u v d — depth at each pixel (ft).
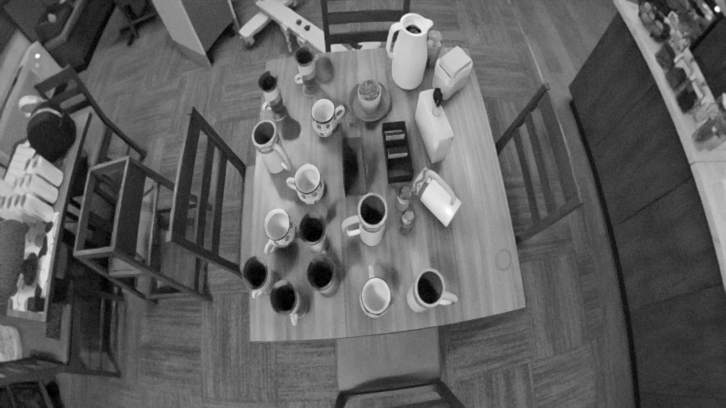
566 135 6.317
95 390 4.266
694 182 3.063
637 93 4.170
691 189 3.132
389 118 3.352
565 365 4.703
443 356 4.834
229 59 6.881
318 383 4.676
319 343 4.887
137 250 3.646
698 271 2.995
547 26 7.605
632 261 4.615
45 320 2.447
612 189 5.180
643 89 3.999
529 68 6.946
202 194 3.127
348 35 4.297
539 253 5.403
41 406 3.399
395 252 2.880
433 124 2.860
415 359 3.411
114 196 5.669
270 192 3.056
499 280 2.797
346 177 3.102
